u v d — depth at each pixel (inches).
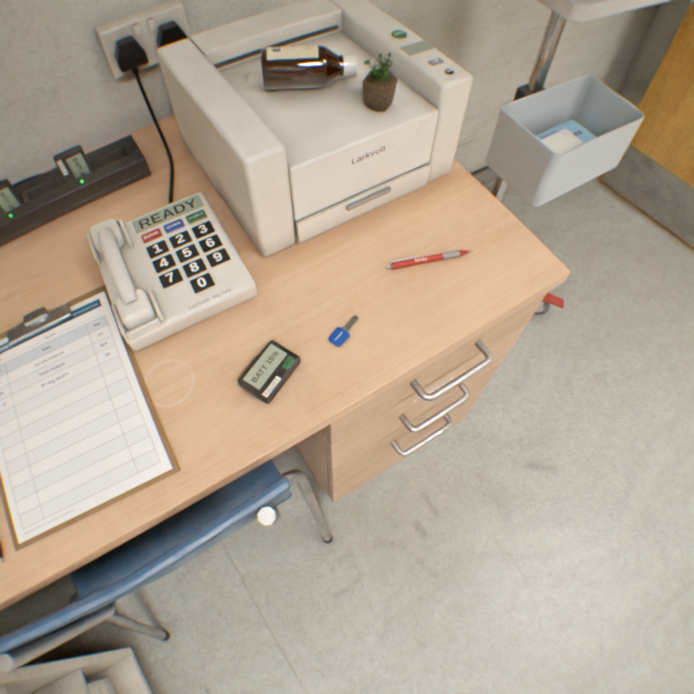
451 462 52.74
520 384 57.04
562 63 57.84
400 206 30.99
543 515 49.97
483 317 27.20
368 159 26.83
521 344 59.53
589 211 70.18
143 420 24.09
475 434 54.21
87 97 31.47
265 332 26.66
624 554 47.85
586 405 55.79
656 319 61.44
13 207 29.14
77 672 30.85
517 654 43.65
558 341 59.76
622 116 37.13
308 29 29.20
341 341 26.29
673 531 48.78
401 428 38.04
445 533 49.24
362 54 29.32
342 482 42.18
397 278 28.37
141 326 24.63
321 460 38.53
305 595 46.41
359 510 50.35
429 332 26.73
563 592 46.28
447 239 29.77
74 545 21.32
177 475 23.00
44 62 27.92
